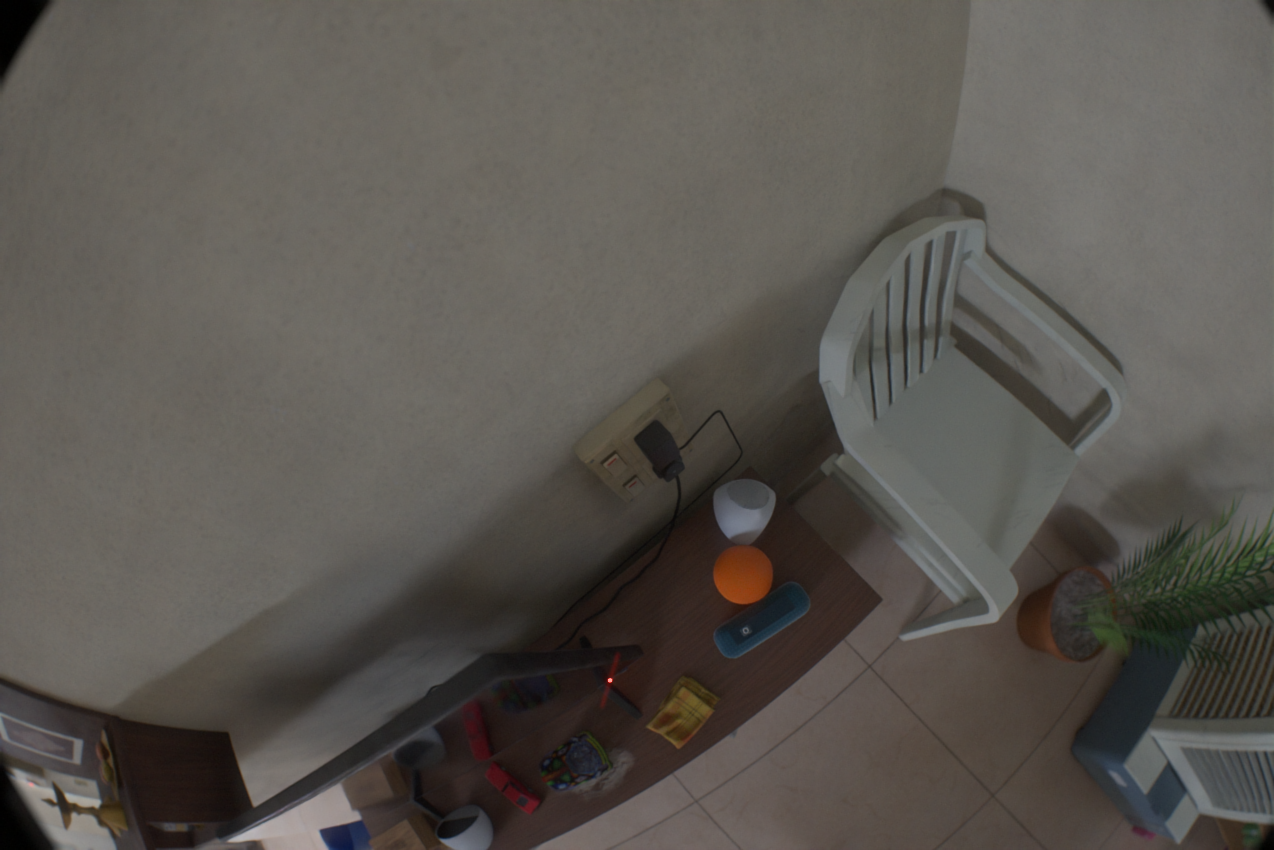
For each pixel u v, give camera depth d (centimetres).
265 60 11.2
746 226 44.9
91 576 14.9
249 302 19.3
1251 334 22.6
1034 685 78.0
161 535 20.9
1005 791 65.7
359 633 48.5
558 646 70.7
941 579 68.7
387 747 26.9
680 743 60.1
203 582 26.3
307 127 15.7
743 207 42.5
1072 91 33.0
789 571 71.4
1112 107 28.7
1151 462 55.2
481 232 27.9
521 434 45.1
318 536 34.5
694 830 85.4
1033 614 78.8
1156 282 38.9
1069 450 68.6
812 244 55.3
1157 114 22.2
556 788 55.2
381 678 60.6
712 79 29.3
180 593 24.4
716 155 35.6
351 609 44.4
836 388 61.0
